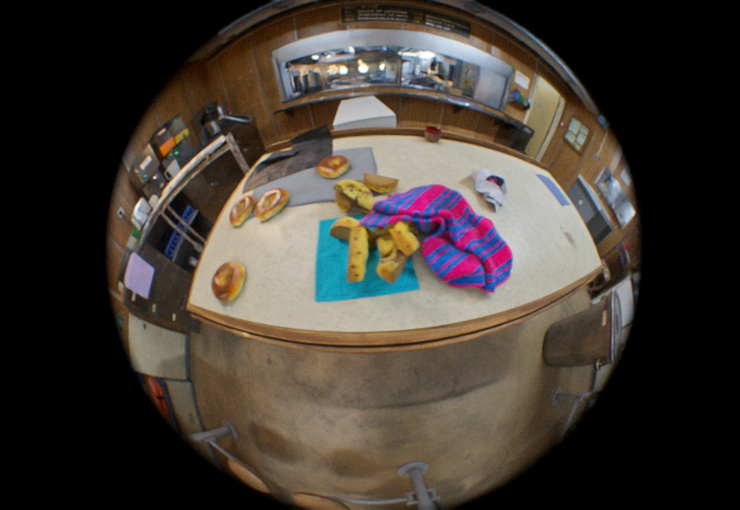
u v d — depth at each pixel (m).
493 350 0.749
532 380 0.540
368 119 0.679
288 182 0.420
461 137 0.558
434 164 0.446
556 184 0.497
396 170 0.424
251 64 0.584
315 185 0.399
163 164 0.380
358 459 0.410
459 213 0.327
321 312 0.239
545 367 0.554
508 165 0.499
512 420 0.398
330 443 0.481
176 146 0.461
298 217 0.343
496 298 0.236
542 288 0.231
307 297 0.252
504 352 0.726
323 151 0.503
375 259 0.283
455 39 0.494
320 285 0.261
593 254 0.252
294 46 0.595
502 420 0.434
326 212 0.346
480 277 0.221
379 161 0.452
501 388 0.591
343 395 0.681
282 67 1.037
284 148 0.585
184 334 0.642
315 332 0.223
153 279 0.351
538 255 0.274
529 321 0.797
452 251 0.257
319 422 0.569
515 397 0.513
